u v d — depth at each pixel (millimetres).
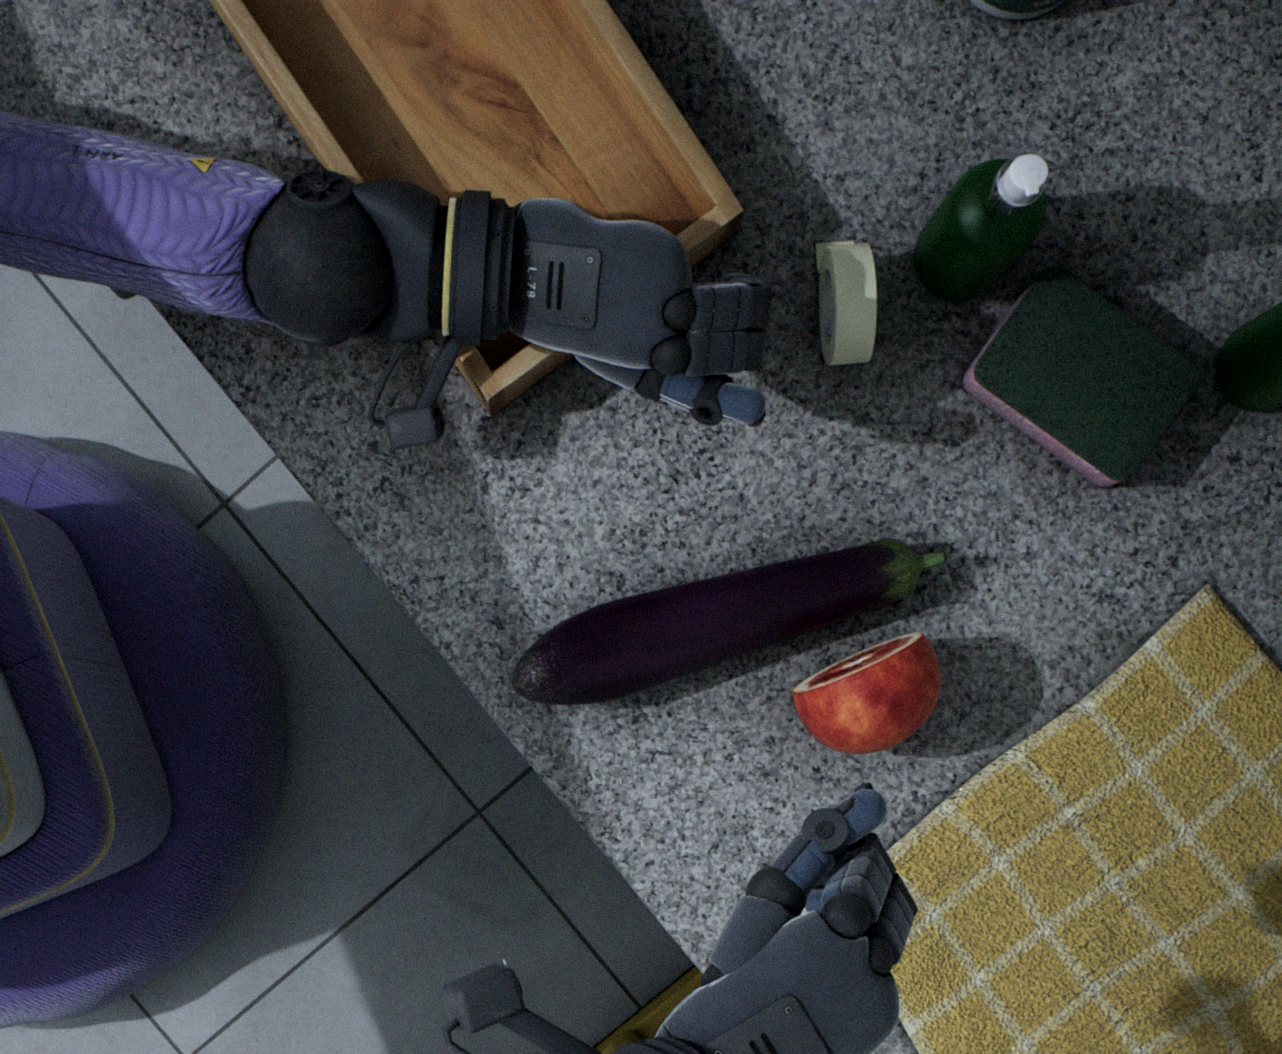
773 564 935
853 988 691
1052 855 966
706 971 710
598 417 957
